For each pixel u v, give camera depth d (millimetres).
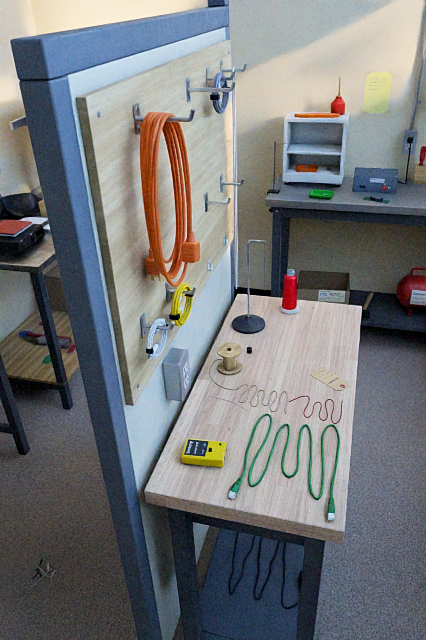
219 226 1586
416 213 2594
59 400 2849
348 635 1771
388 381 2877
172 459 1263
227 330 1726
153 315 1132
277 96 2925
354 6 2612
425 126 2806
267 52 2824
